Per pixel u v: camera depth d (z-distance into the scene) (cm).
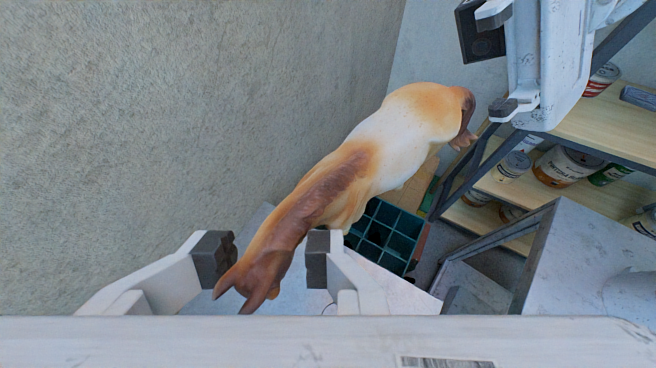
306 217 9.3
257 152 47.9
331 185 10.5
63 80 19.6
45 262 24.0
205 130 34.3
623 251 54.8
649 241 55.7
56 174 21.8
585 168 85.9
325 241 9.0
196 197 38.5
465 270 119.8
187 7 25.3
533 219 68.9
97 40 20.3
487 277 118.9
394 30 92.6
